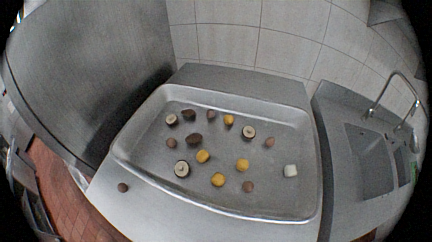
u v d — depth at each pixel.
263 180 0.275
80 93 0.258
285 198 0.235
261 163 0.307
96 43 0.266
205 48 0.635
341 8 0.242
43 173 0.704
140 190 0.260
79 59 0.227
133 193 0.252
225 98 0.415
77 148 0.257
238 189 0.266
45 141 0.139
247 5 0.422
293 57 0.508
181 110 0.450
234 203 0.243
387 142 0.263
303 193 0.219
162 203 0.243
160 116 0.434
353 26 0.257
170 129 0.395
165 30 0.567
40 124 0.125
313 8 0.316
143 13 0.398
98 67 0.302
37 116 0.115
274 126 0.386
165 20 0.539
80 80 0.249
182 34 0.610
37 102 0.113
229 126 0.396
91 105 0.306
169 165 0.313
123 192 0.239
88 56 0.254
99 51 0.287
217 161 0.319
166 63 0.660
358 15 0.205
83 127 0.282
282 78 0.581
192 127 0.398
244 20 0.475
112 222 0.182
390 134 0.283
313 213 0.151
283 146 0.335
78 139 0.262
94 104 0.317
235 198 0.251
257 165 0.305
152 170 0.301
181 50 0.684
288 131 0.369
